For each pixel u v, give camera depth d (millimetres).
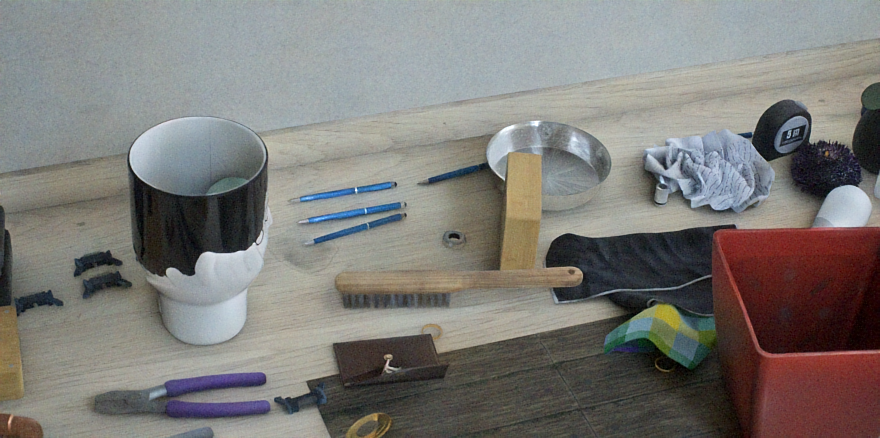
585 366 1729
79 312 1743
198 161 1713
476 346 1743
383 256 1853
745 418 1614
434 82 1993
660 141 2071
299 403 1642
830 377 1540
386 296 1799
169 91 1863
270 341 1729
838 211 1908
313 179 1958
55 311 1742
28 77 1785
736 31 2119
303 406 1650
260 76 1896
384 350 1716
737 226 1922
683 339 1736
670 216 1948
